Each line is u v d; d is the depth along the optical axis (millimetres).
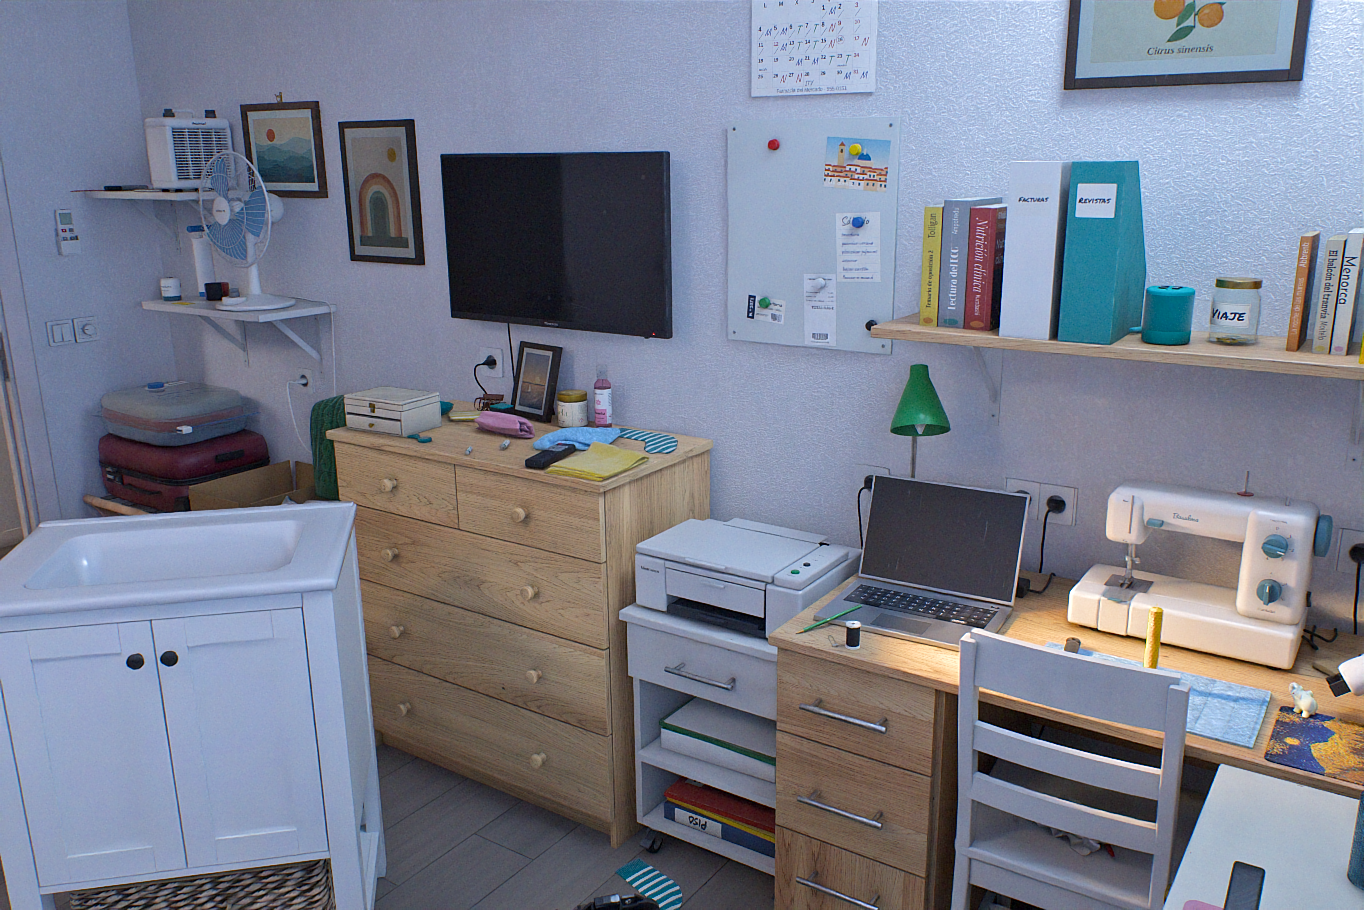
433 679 2860
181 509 3493
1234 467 2101
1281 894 1293
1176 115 2022
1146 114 2049
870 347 2453
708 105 2556
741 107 2510
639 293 2673
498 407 2906
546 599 2562
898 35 2273
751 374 2655
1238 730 1690
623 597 2527
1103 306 1922
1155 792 1680
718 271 2641
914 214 2340
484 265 2935
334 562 2014
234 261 3366
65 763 1941
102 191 3580
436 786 2921
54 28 3518
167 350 3983
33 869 1972
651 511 2572
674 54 2575
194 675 1947
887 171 2340
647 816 2623
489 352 3110
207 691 1959
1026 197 1953
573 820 2766
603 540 2436
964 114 2234
